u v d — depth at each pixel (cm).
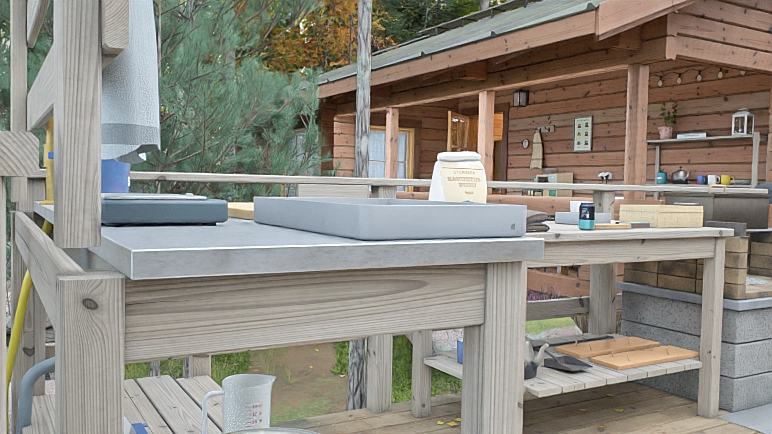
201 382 221.8
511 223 95.4
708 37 536.2
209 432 177.6
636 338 316.9
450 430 266.9
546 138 871.0
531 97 894.7
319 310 81.7
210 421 185.8
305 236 90.0
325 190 265.5
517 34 462.4
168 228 99.8
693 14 526.7
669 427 275.5
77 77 68.1
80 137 68.5
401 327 87.6
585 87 814.0
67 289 66.7
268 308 78.4
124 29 68.2
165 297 72.5
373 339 285.6
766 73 589.6
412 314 88.4
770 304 301.8
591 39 538.4
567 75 561.7
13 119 196.5
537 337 418.9
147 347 71.8
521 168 912.0
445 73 709.8
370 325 85.3
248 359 513.0
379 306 85.8
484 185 276.0
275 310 78.8
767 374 306.7
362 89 337.2
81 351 67.6
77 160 68.5
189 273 70.7
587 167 811.7
